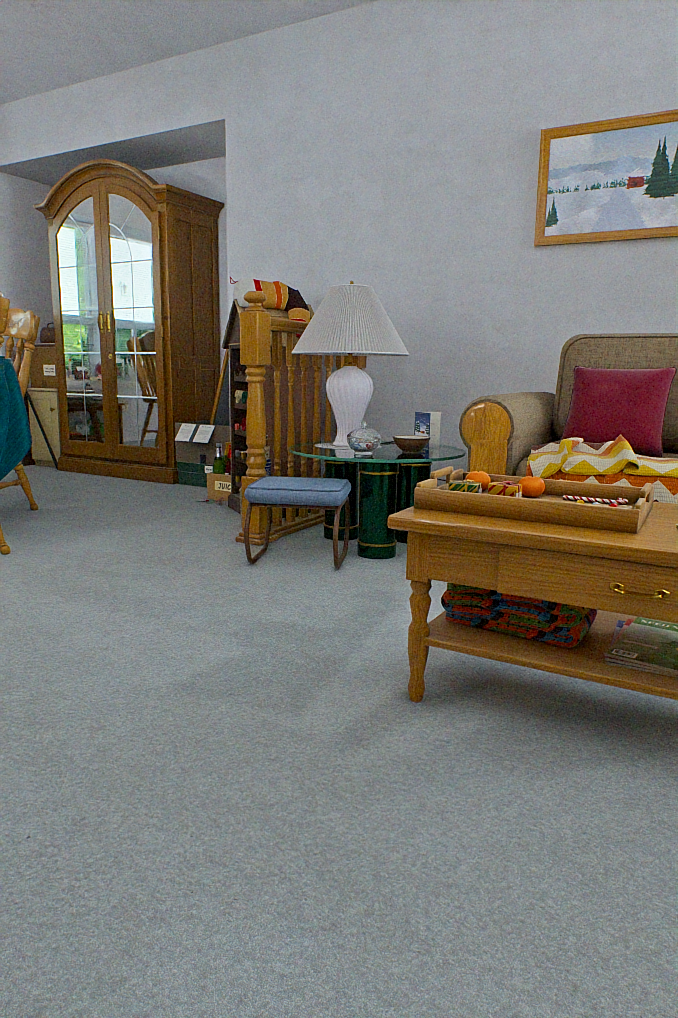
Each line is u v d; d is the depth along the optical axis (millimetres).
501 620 1535
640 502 1342
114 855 1049
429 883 1002
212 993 819
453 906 960
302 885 994
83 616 2059
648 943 901
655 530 1353
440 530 1403
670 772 1294
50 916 930
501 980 843
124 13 3404
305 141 3559
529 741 1397
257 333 2772
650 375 2520
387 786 1237
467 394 3361
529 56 2971
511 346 3217
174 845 1074
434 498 1508
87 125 4269
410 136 3285
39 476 4686
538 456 2380
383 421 3608
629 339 2667
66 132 4365
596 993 826
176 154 4418
